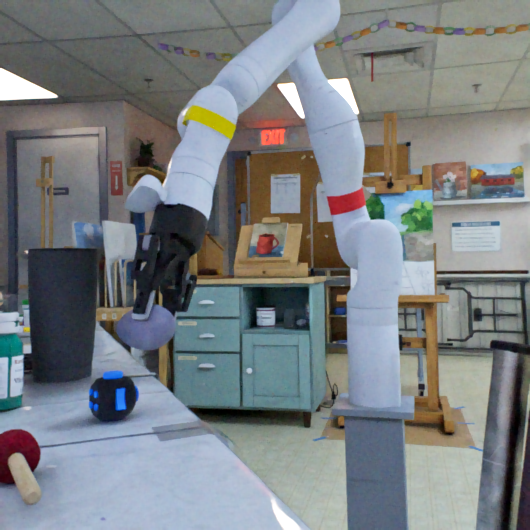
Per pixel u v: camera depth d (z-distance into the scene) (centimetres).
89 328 85.7
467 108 608.4
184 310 88.5
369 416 110.0
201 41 416.3
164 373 356.4
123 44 422.6
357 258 114.2
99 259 387.0
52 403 70.4
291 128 666.7
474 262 623.8
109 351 111.7
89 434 56.7
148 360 374.1
